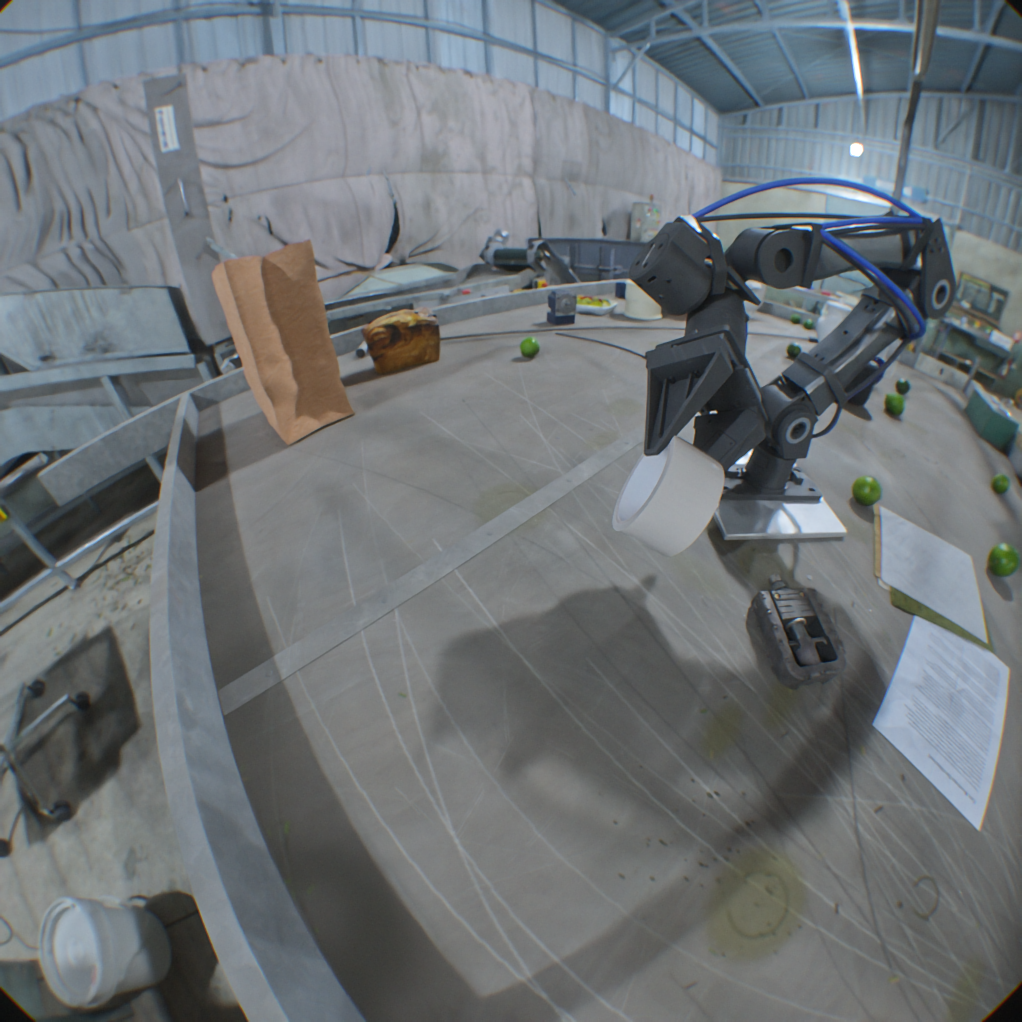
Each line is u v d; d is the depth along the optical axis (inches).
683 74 139.59
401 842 7.48
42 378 30.52
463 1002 4.09
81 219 43.56
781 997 2.88
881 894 3.95
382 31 64.20
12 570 48.46
